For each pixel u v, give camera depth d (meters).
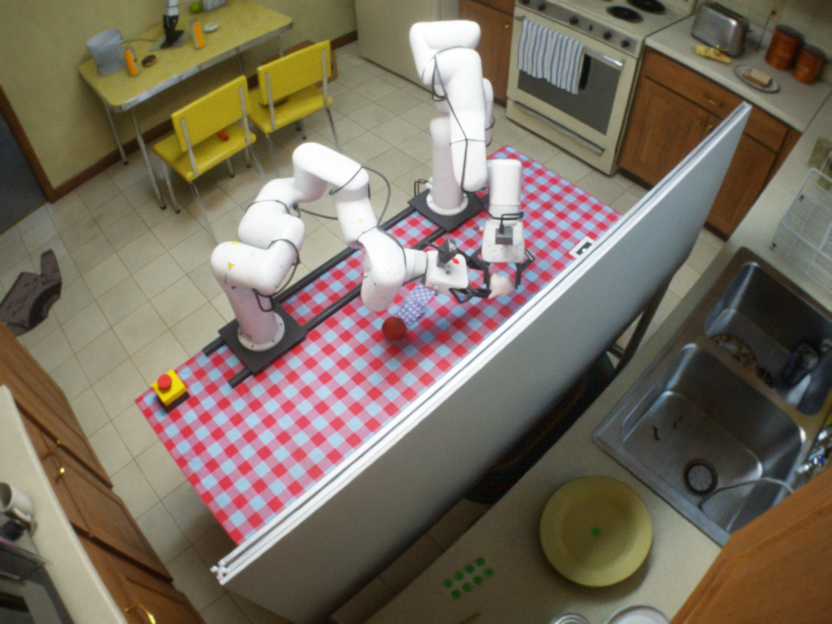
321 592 0.905
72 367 2.342
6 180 3.243
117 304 2.562
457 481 1.088
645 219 0.965
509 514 1.076
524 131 3.318
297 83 2.508
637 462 1.129
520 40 2.781
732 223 2.568
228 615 1.732
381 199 2.955
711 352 1.289
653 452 1.340
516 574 1.001
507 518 1.071
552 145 3.237
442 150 1.552
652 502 1.075
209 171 3.140
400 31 3.364
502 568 1.010
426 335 1.504
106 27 2.651
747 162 2.304
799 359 1.448
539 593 0.976
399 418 0.723
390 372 1.438
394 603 0.972
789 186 1.689
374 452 0.695
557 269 1.637
